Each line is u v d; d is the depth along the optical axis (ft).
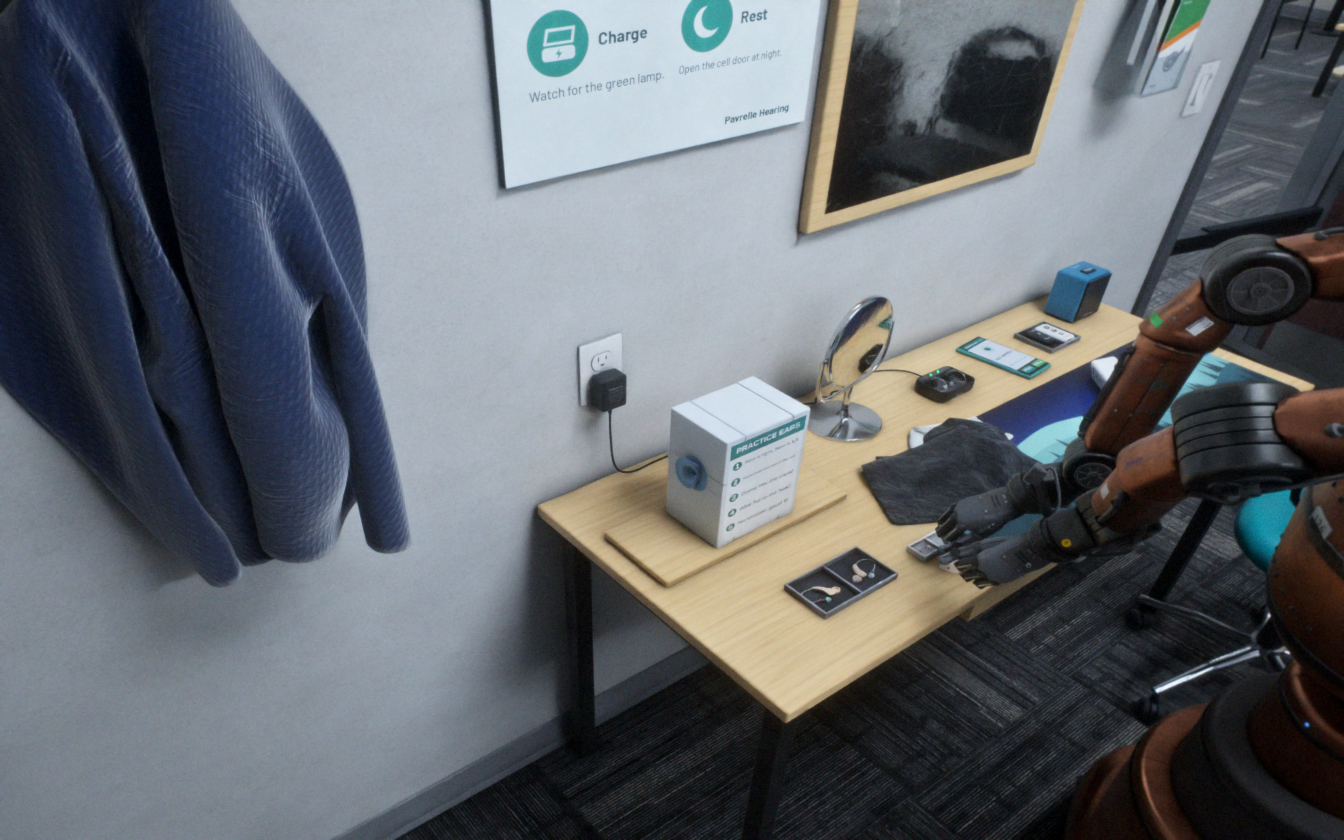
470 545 4.786
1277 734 4.001
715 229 4.541
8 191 2.667
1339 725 3.766
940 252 5.804
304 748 4.917
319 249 2.999
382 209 3.466
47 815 4.153
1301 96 19.266
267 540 3.454
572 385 4.568
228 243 2.751
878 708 6.725
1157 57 5.446
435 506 4.485
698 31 3.792
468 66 3.350
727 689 6.835
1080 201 6.465
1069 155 6.047
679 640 6.634
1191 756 4.377
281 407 3.047
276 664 4.456
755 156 4.424
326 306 3.164
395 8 3.092
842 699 6.782
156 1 2.473
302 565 4.205
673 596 4.368
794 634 4.195
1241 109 18.467
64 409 3.138
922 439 5.366
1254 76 20.423
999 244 6.159
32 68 2.423
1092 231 6.814
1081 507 3.650
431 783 5.806
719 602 4.343
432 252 3.692
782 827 5.968
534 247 3.969
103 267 2.752
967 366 6.061
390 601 4.672
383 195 3.437
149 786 4.417
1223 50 6.449
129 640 3.885
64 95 2.517
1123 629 7.380
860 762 6.362
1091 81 5.719
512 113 3.511
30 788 4.014
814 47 4.257
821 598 4.362
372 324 3.717
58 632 3.667
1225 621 7.469
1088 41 5.468
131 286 2.935
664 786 6.187
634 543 4.581
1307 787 3.920
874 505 4.924
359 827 5.593
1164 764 4.603
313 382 3.263
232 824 4.921
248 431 3.078
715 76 3.970
